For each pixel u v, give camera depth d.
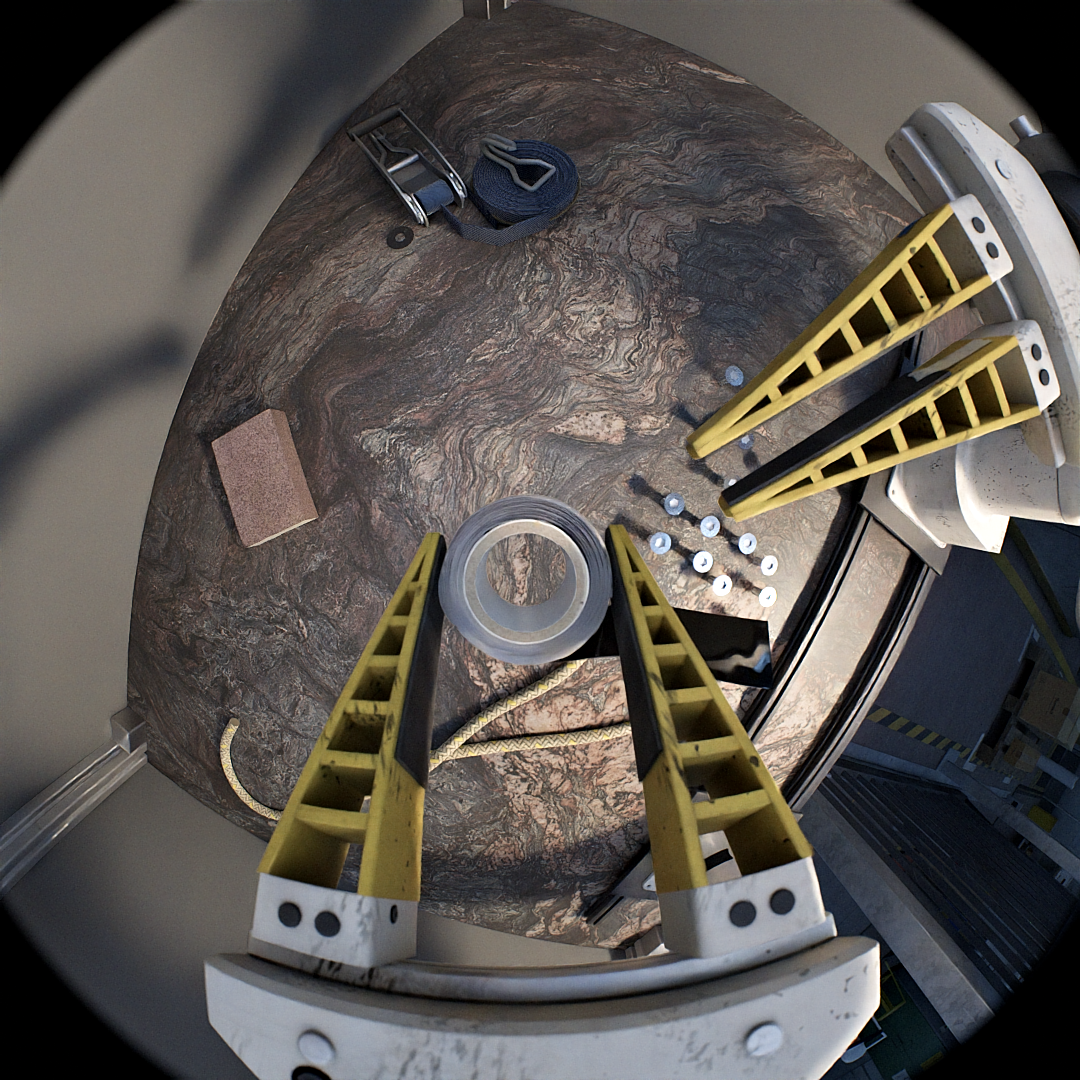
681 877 0.053
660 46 0.268
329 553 0.338
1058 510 0.165
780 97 0.279
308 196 0.286
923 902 0.436
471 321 0.317
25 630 0.175
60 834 0.174
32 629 0.184
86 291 0.146
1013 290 0.052
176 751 0.359
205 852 0.310
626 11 0.233
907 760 1.445
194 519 0.325
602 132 0.292
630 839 0.400
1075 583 1.035
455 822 0.384
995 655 1.414
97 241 0.131
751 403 0.082
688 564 0.356
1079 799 1.398
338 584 0.342
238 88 0.141
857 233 0.316
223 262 0.267
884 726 1.388
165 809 0.321
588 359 0.327
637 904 0.422
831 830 0.687
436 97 0.274
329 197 0.288
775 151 0.298
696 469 0.345
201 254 0.236
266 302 0.301
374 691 0.086
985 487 0.238
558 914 0.417
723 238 0.315
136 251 0.170
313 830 0.060
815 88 0.236
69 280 0.126
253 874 0.327
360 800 0.078
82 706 0.261
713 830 0.071
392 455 0.330
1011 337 0.052
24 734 0.168
